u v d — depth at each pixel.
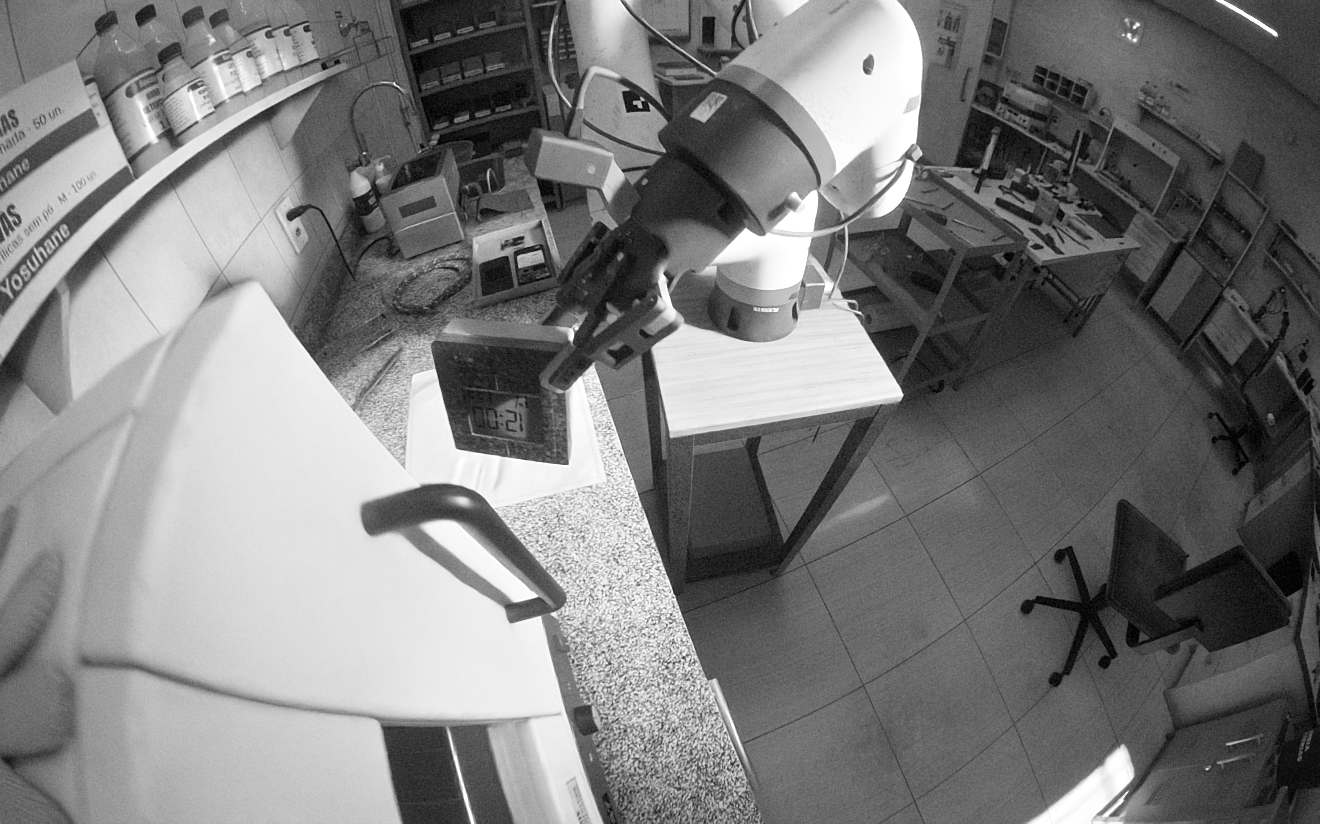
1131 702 0.790
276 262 0.636
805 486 1.535
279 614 0.077
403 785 0.239
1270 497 0.802
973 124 3.363
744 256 0.549
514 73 2.294
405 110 1.788
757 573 1.350
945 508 1.436
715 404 0.595
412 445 0.609
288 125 0.603
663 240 0.248
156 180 0.185
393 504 0.140
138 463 0.054
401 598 0.146
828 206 2.866
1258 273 1.079
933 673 1.080
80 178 0.099
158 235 0.306
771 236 0.523
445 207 0.878
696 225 0.244
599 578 0.489
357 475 0.144
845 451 0.748
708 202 0.238
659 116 0.458
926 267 1.602
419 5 1.560
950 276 1.141
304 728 0.066
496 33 2.030
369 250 1.013
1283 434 1.016
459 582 0.214
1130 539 0.809
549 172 0.206
